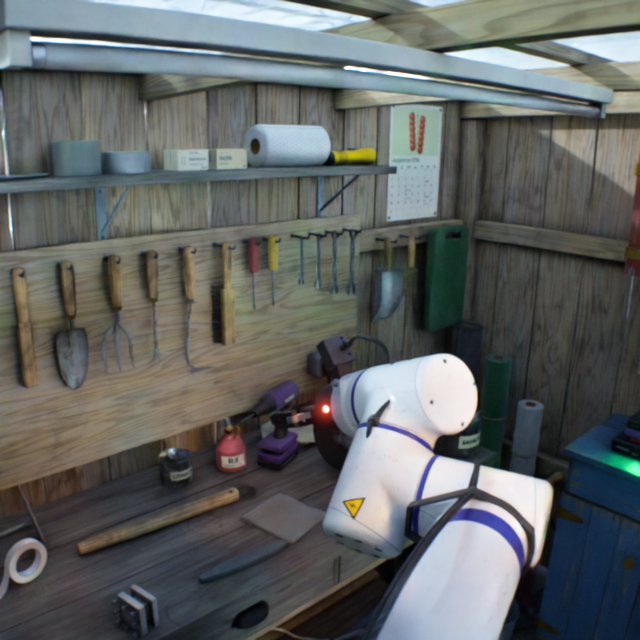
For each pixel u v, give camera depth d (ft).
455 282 8.035
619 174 6.878
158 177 4.538
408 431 2.476
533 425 7.804
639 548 5.939
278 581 4.359
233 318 5.737
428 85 3.005
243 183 6.002
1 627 3.728
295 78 2.472
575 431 7.866
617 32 2.373
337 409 2.869
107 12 1.858
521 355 8.281
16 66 1.775
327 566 4.926
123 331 5.152
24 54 1.757
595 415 7.622
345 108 6.452
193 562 4.471
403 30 3.023
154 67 2.067
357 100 6.297
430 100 5.644
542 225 7.732
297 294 6.511
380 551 2.344
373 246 7.215
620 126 6.760
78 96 4.758
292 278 6.417
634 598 6.050
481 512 2.039
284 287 6.371
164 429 5.760
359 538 2.300
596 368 7.512
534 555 2.137
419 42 2.968
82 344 4.921
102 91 4.878
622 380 7.285
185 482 5.480
